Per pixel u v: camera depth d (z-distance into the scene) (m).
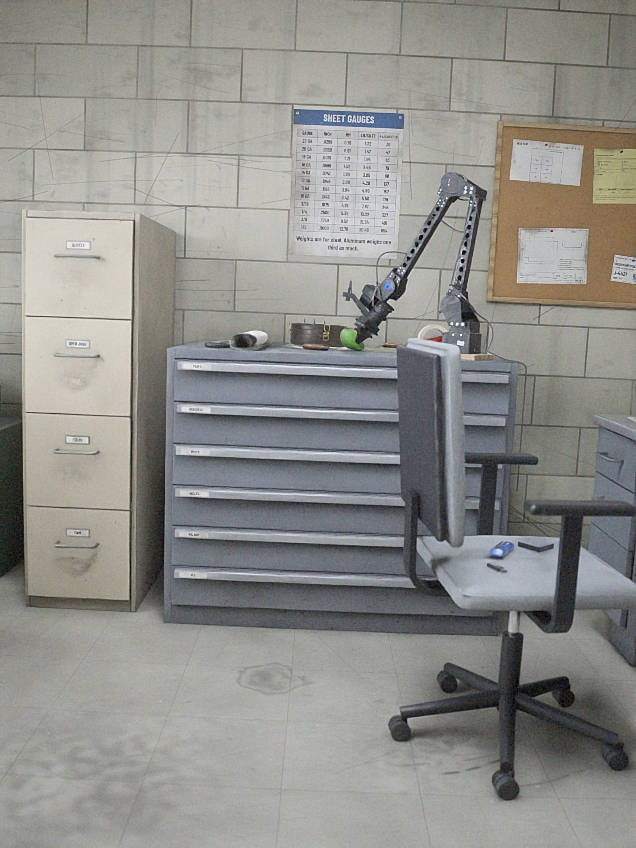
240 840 1.579
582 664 2.471
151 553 2.983
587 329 3.260
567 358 3.276
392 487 2.581
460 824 1.658
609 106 3.139
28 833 1.563
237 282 3.240
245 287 3.242
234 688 2.230
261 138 3.162
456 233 3.210
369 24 3.101
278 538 2.575
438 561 1.963
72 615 2.695
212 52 3.117
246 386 2.540
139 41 3.112
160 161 3.176
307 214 3.200
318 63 3.122
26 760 1.820
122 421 2.637
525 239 3.198
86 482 2.666
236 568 2.625
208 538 2.576
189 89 3.137
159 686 2.220
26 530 2.709
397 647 2.554
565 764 1.900
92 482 2.666
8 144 3.168
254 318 3.259
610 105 3.138
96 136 3.163
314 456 2.539
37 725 1.977
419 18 3.097
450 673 2.229
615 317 3.252
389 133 3.155
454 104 3.141
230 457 2.570
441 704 1.989
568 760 1.918
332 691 2.237
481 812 1.702
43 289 2.579
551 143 3.147
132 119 3.153
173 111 3.149
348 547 2.610
